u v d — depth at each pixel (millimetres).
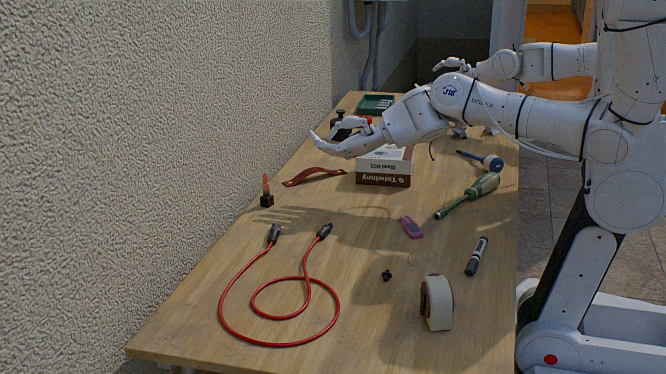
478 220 1295
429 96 1262
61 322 872
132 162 1006
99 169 925
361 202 1384
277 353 932
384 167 1439
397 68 3319
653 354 1373
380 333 969
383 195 1413
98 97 908
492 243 1209
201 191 1249
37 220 809
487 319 995
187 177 1188
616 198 1258
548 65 1604
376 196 1409
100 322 960
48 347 850
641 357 1381
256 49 1456
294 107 1754
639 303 1541
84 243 906
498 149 1649
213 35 1240
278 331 980
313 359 918
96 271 939
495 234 1241
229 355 931
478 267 1133
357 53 2421
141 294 1066
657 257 2576
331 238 1241
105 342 977
